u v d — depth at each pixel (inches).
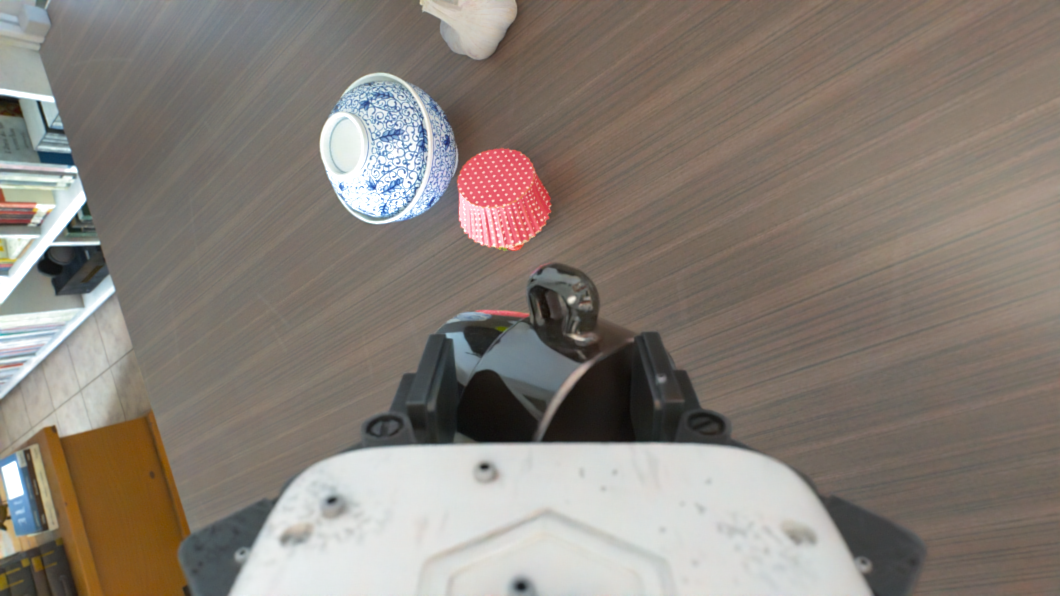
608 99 16.94
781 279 14.98
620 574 3.61
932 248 13.25
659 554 3.69
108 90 31.97
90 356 106.47
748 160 15.11
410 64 20.69
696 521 3.94
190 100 28.02
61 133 60.43
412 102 17.27
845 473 14.65
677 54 15.79
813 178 14.37
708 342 16.12
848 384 14.42
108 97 32.05
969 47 12.57
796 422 15.14
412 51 20.59
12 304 93.71
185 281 29.88
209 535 5.07
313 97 23.50
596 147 17.29
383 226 22.18
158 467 90.20
